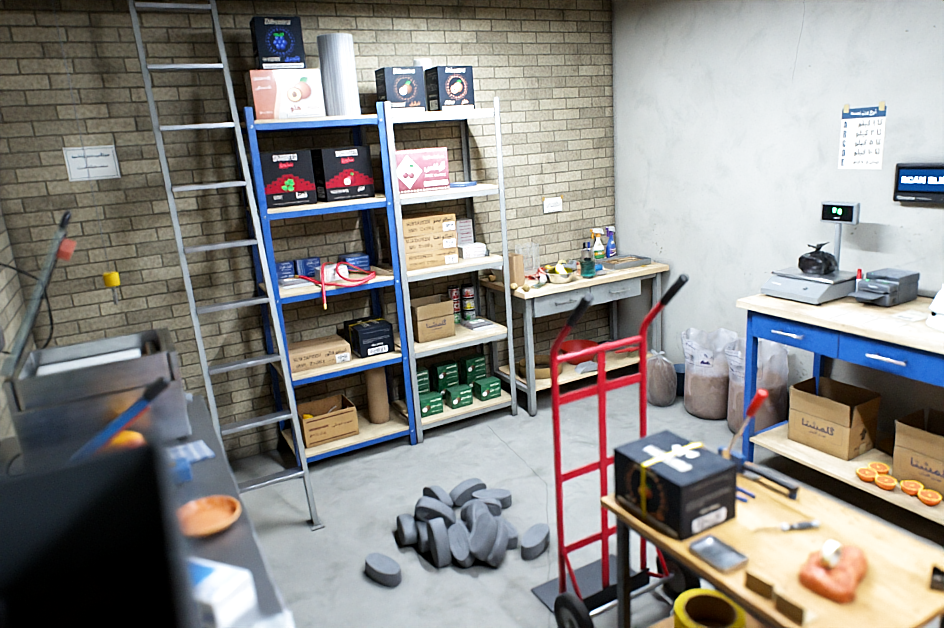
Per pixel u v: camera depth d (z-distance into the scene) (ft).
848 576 4.746
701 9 12.349
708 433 12.112
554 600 8.036
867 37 9.813
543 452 11.839
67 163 10.246
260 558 4.676
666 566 7.985
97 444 5.462
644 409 7.637
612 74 14.776
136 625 1.251
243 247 11.732
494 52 13.313
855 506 9.548
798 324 9.455
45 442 6.140
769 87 11.391
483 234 13.992
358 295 12.926
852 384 11.021
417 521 9.420
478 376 13.849
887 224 10.045
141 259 10.997
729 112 12.210
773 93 11.344
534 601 8.076
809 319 9.207
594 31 14.338
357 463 11.927
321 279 11.163
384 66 12.310
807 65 10.714
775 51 11.170
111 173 10.551
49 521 1.439
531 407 13.290
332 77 10.916
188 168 11.071
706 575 5.128
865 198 10.270
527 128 14.008
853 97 10.153
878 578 4.894
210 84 10.988
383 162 11.150
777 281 10.284
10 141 9.862
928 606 4.584
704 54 12.472
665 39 13.248
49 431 6.139
